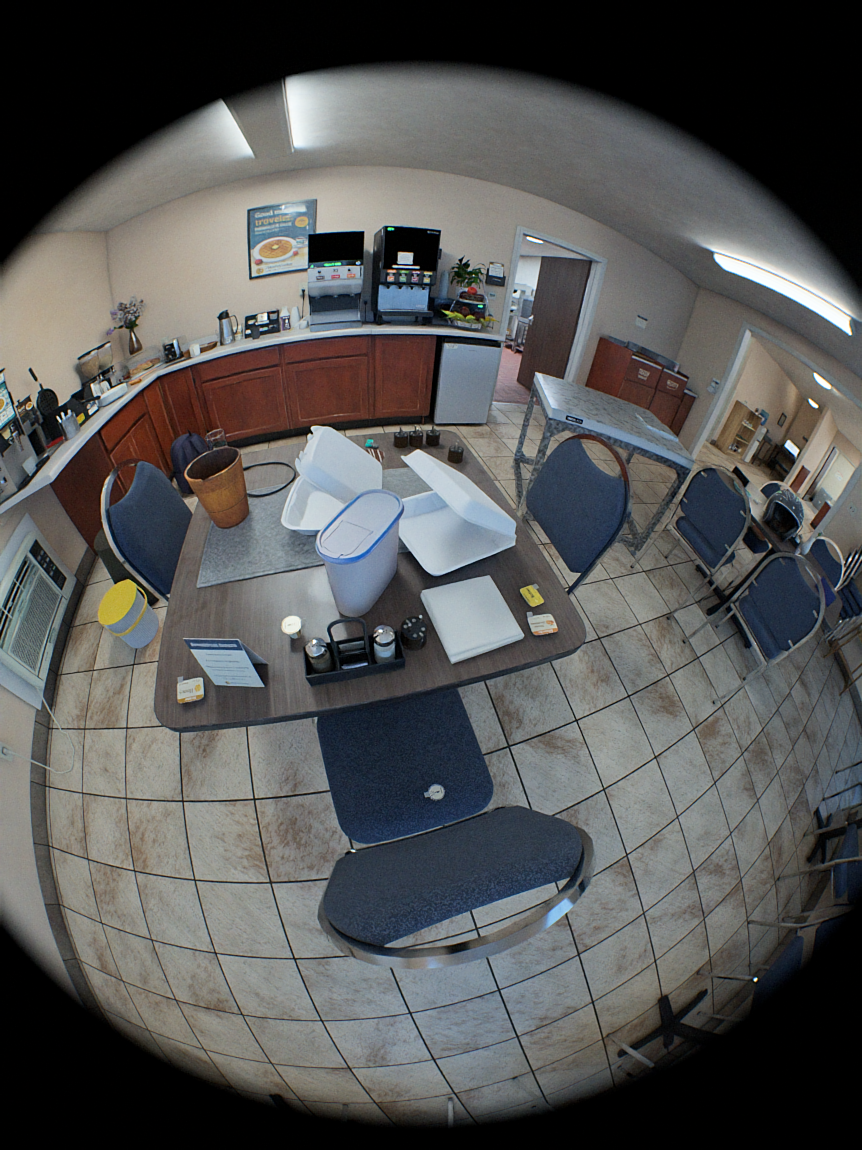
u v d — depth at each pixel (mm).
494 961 637
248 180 755
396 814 631
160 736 1032
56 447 863
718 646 1515
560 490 1029
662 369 2501
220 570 648
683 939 532
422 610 631
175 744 1028
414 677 548
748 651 1501
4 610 653
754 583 1038
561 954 628
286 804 976
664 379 2606
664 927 610
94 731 952
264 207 1042
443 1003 510
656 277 1880
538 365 3497
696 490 1256
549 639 611
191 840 807
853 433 1707
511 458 2485
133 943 391
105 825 711
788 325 984
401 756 715
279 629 581
